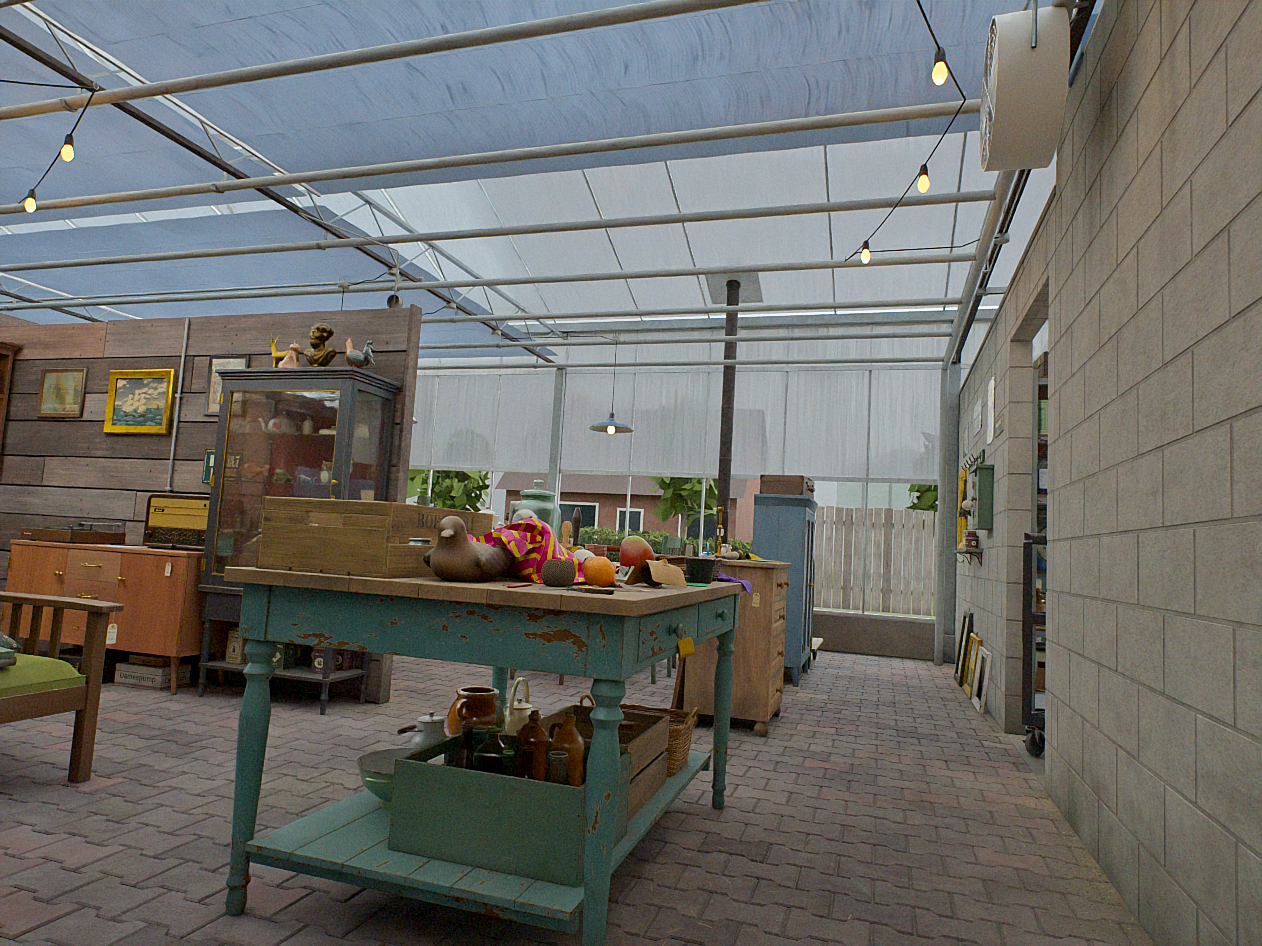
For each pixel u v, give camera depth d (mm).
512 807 1701
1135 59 2254
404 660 5500
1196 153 1783
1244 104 1544
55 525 4869
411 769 1784
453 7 3073
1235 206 1573
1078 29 2746
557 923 1559
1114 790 2260
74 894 1845
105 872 1972
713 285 7770
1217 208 1660
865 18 2995
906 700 5083
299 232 5526
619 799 1895
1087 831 2529
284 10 3150
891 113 3159
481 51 3340
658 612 1817
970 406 6393
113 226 5612
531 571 1893
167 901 1836
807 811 2751
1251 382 1482
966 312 5512
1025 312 3946
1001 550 4522
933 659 7228
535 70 3453
